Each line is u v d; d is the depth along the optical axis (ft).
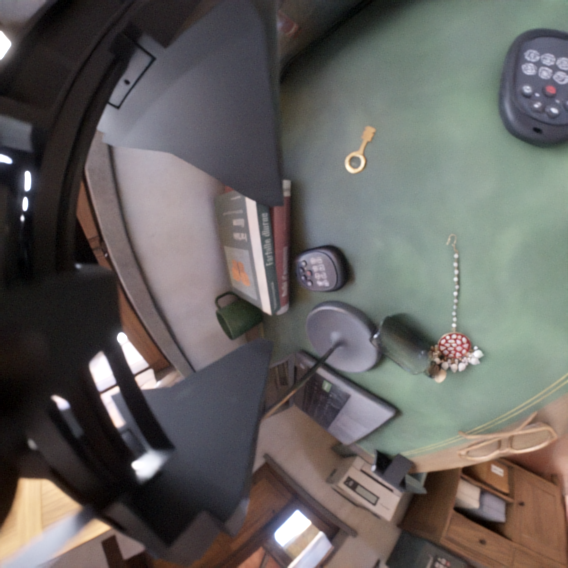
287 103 0.506
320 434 3.568
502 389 0.271
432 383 0.497
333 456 3.005
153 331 1.015
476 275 0.315
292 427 3.772
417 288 0.470
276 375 1.087
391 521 1.357
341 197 0.556
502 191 0.200
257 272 0.825
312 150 0.547
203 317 1.442
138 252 0.853
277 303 0.894
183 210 0.978
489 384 0.311
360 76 0.296
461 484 1.118
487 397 0.315
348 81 0.327
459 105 0.182
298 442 3.394
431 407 0.515
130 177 0.646
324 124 0.463
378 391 0.738
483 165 0.212
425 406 0.539
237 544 1.253
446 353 0.429
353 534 1.273
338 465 2.591
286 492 2.474
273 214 0.700
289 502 2.234
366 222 0.528
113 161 0.537
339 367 0.844
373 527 1.342
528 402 0.189
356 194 0.512
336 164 0.511
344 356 0.814
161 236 0.935
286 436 3.542
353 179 0.495
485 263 0.287
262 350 0.267
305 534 4.171
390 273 0.529
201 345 1.534
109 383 1.250
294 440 3.444
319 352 0.927
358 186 0.494
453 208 0.313
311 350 1.046
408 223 0.426
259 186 0.209
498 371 0.286
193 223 1.070
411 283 0.482
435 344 0.463
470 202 0.273
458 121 0.205
